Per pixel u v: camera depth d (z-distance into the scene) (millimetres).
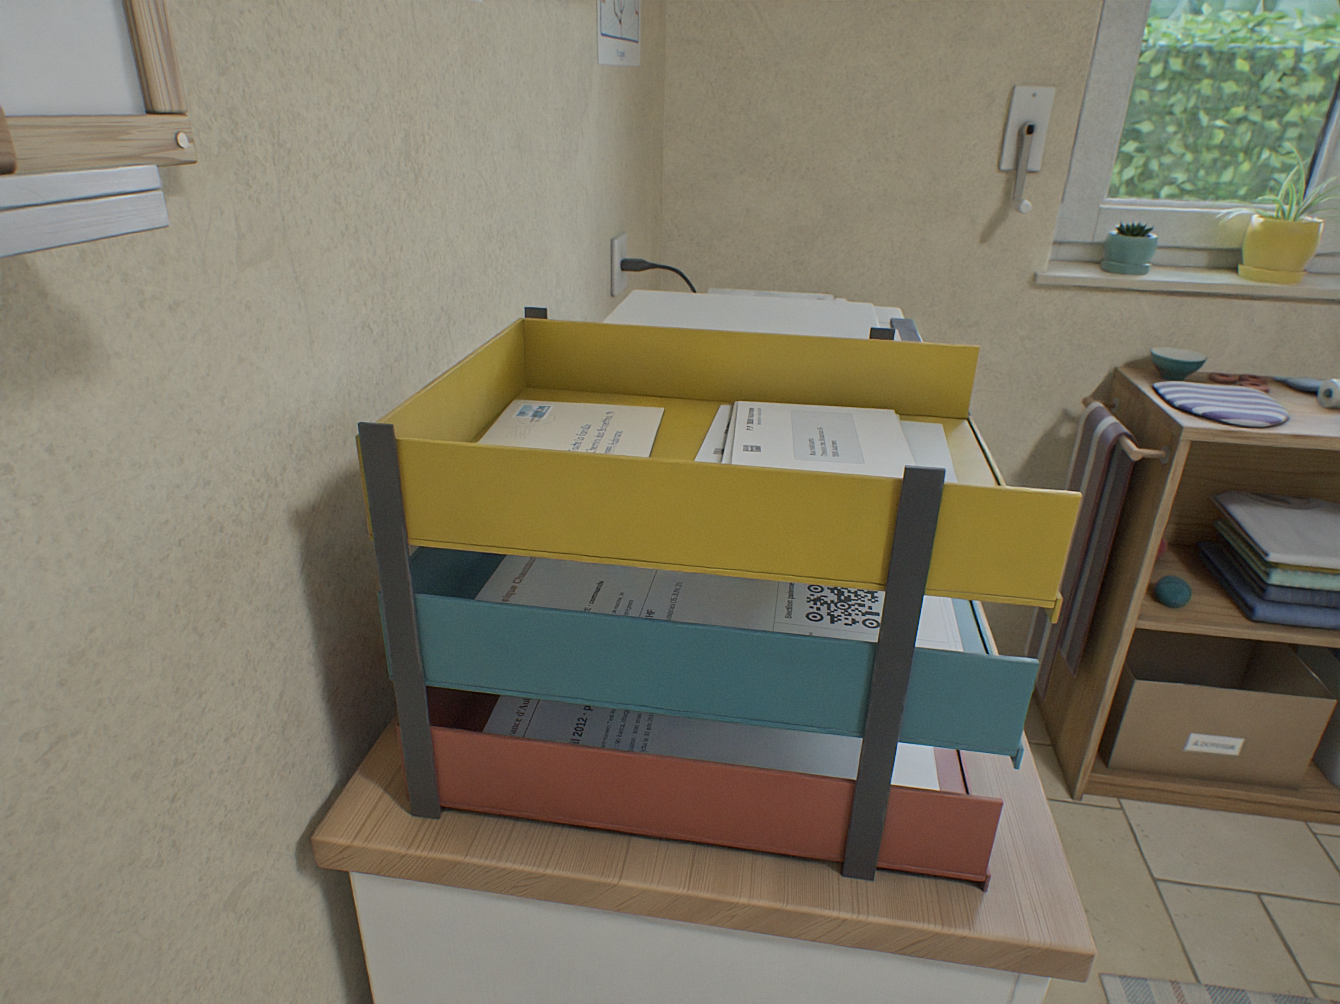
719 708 455
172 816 421
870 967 493
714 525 410
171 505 402
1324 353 1626
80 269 339
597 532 422
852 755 558
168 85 353
